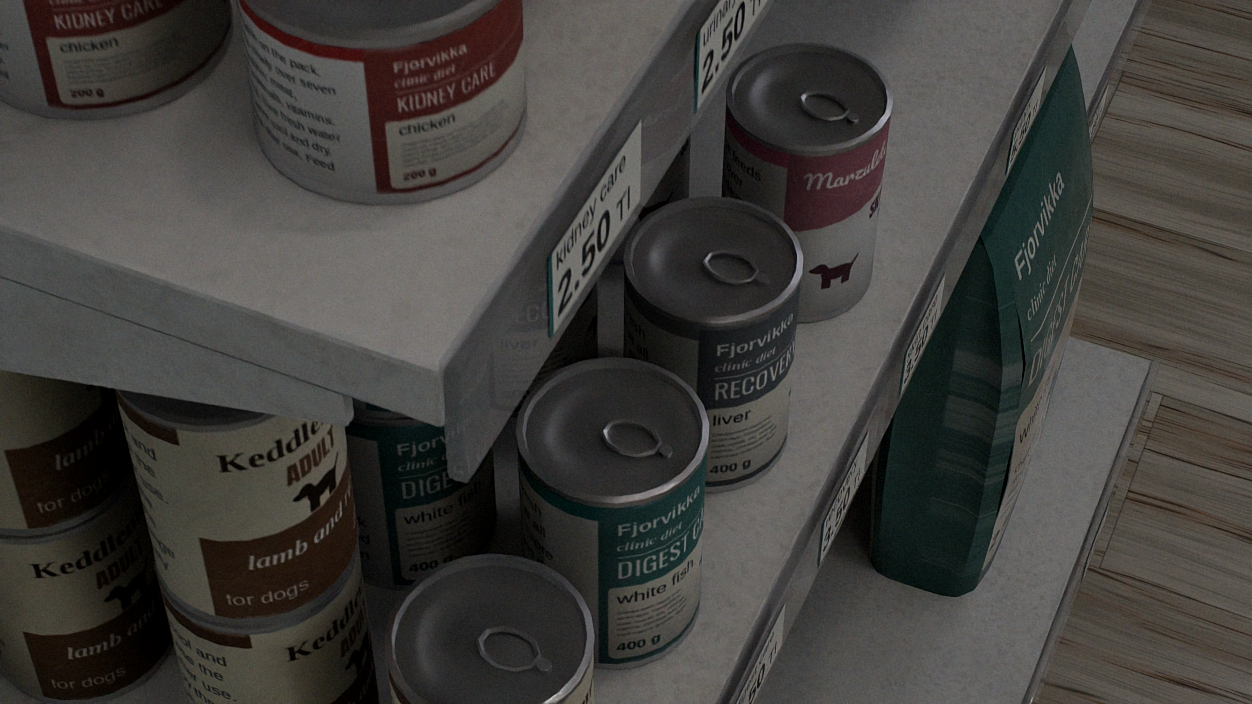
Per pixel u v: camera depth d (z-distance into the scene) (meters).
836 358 1.021
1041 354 1.346
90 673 0.875
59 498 0.800
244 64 0.617
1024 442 1.394
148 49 0.590
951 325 1.311
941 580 1.471
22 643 0.861
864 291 1.047
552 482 0.829
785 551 0.944
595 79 0.614
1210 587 1.658
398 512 0.890
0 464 0.780
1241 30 2.109
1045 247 1.319
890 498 1.438
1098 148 1.993
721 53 0.661
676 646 0.909
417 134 0.563
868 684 1.428
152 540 0.778
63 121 0.600
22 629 0.853
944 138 1.126
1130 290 1.870
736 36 0.671
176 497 0.737
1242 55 2.083
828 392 1.007
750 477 0.966
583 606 0.791
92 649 0.864
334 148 0.566
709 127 1.130
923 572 1.473
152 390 0.598
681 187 1.052
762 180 0.979
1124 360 1.624
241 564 0.758
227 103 0.605
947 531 1.443
